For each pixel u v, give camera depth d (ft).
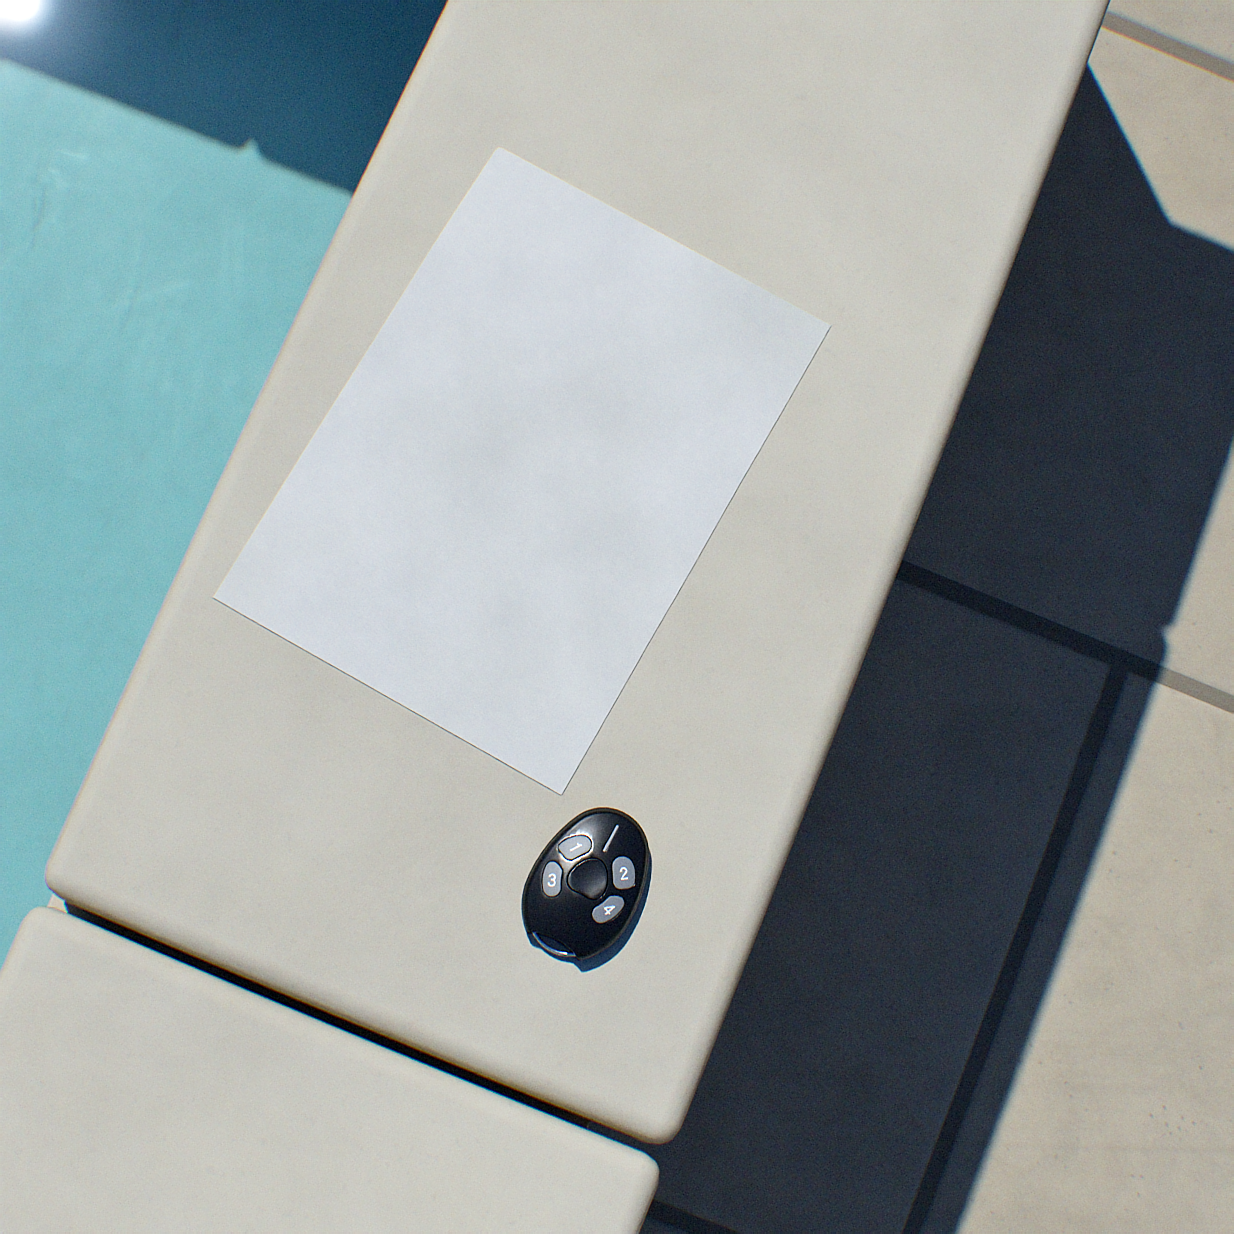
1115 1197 4.442
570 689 2.853
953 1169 4.436
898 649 4.658
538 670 2.856
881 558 2.918
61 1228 2.675
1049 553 4.727
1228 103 4.982
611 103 3.031
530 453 2.916
